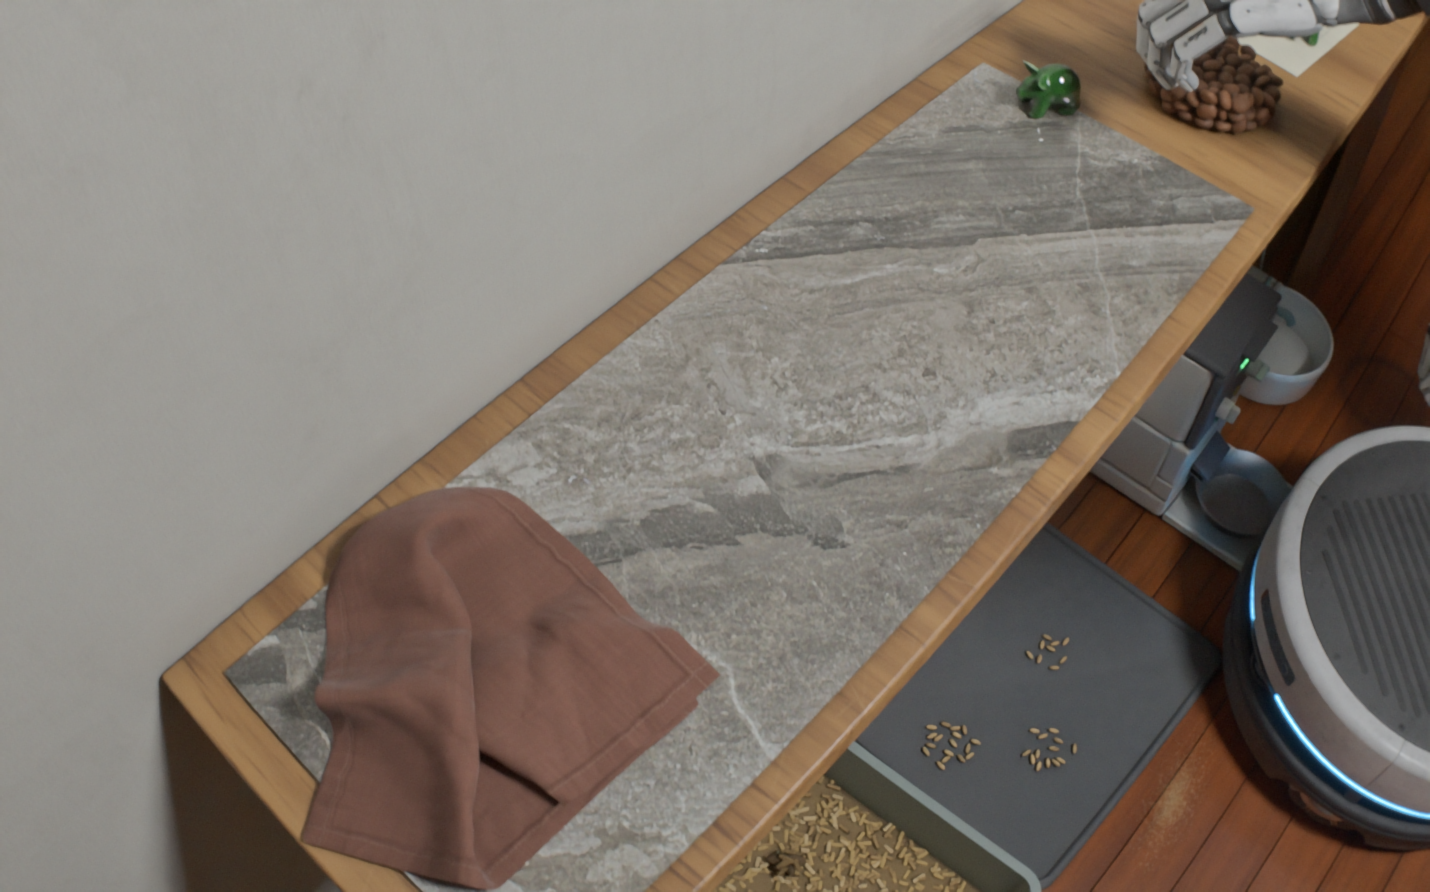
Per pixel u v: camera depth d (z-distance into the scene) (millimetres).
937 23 820
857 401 654
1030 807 1414
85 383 438
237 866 714
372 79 474
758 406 653
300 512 589
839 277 710
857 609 578
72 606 491
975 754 1460
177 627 557
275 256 486
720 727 542
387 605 573
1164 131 800
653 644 556
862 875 1325
